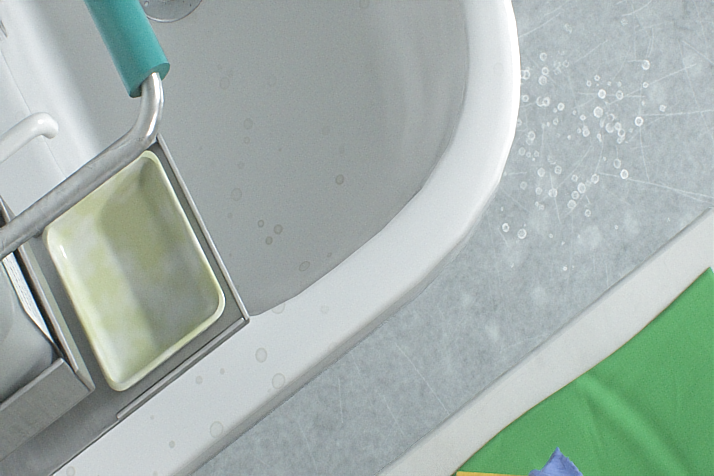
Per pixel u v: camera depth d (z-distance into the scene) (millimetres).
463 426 1022
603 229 1924
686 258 1039
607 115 1948
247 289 1162
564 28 1967
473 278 1915
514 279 1914
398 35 1195
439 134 1126
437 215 1045
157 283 867
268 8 1215
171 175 881
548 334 1903
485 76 1060
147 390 855
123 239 871
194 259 865
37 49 1193
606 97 1952
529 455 1017
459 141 1054
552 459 905
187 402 1025
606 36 1965
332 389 1893
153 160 862
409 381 1894
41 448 856
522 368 1028
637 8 1971
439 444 1020
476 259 1919
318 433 1884
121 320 863
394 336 1903
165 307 864
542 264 1917
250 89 1204
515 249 1920
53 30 1207
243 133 1197
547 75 1957
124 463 1018
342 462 1878
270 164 1191
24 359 721
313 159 1190
